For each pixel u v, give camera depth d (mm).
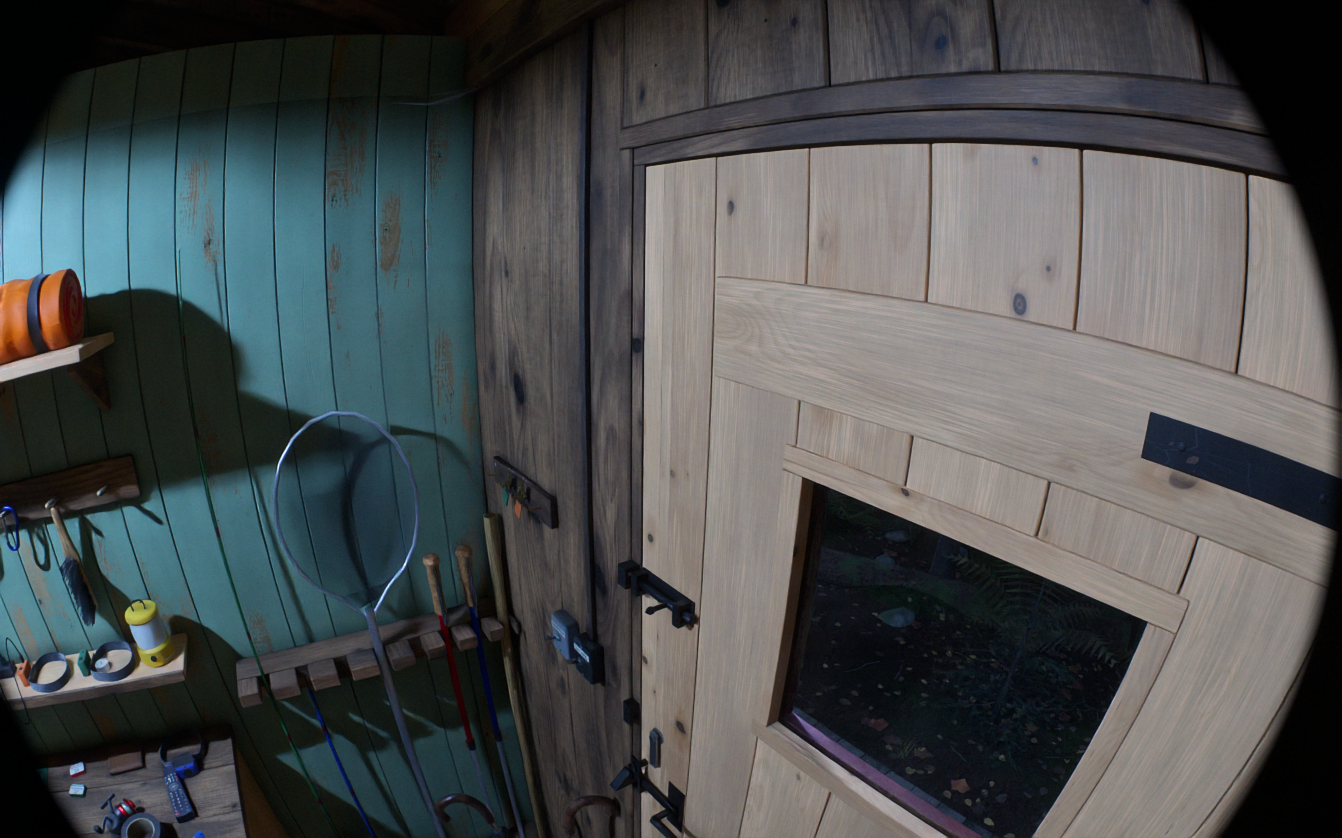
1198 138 236
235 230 959
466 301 1303
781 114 535
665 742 956
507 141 1058
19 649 770
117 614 949
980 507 452
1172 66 231
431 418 1329
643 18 673
